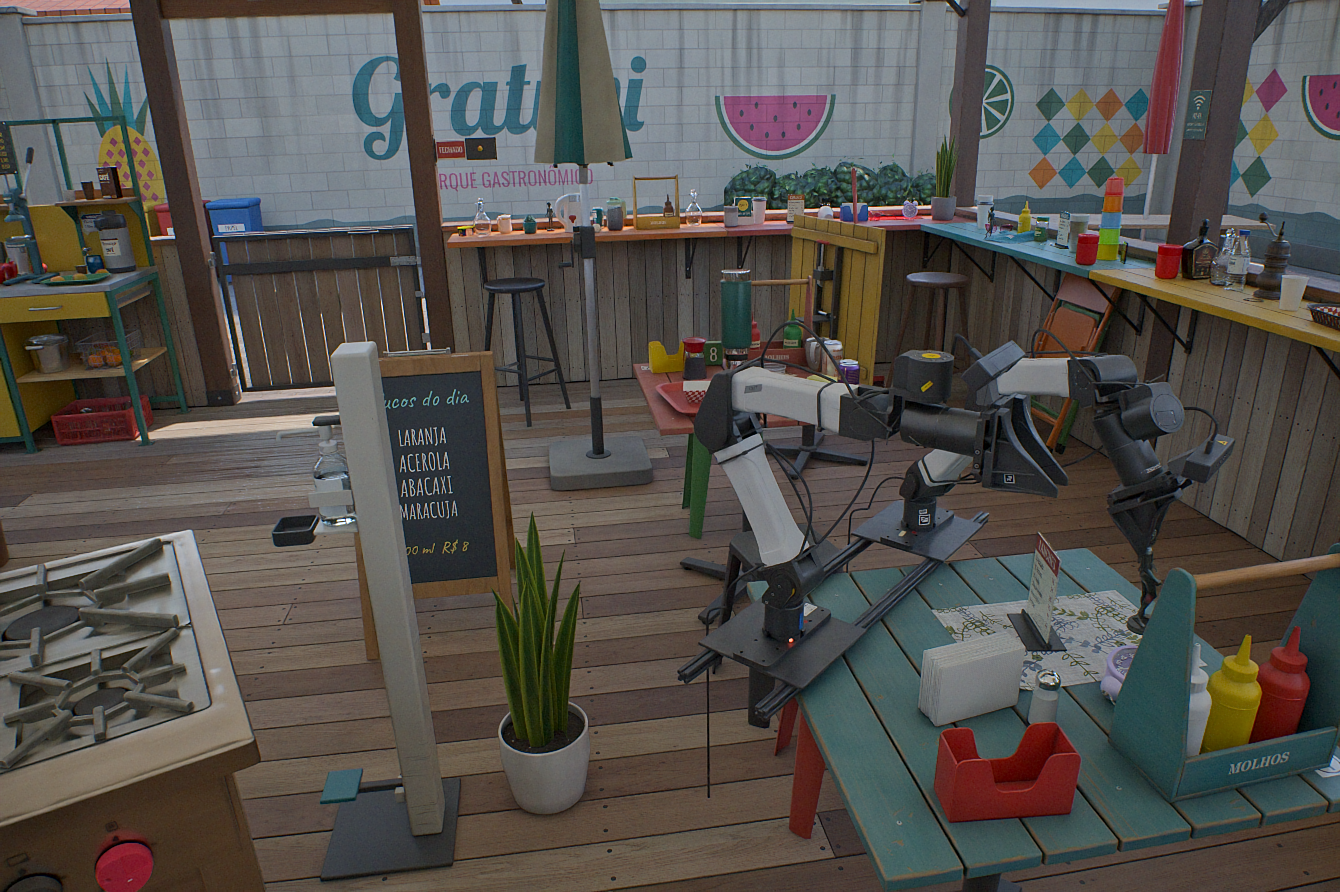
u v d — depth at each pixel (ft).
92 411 15.592
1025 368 4.461
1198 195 11.184
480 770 7.301
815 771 6.372
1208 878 6.055
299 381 17.383
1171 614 3.433
